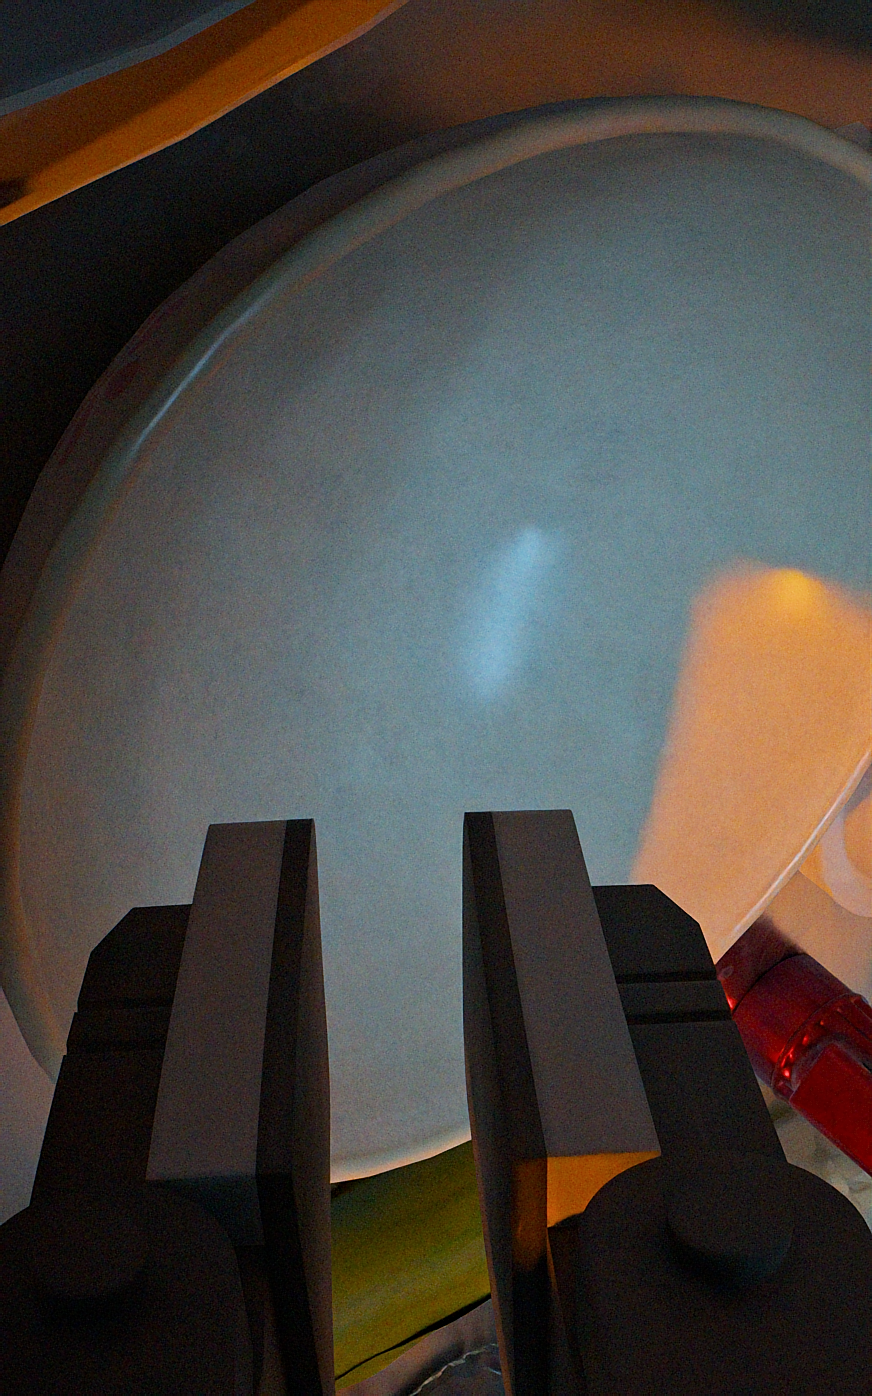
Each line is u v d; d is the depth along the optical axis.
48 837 0.139
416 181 0.095
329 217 0.093
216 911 0.077
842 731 0.205
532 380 0.175
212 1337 0.052
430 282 0.150
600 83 0.161
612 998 0.075
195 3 0.069
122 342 0.138
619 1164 0.066
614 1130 0.067
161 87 0.069
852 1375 0.055
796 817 0.209
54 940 0.136
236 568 0.167
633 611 0.203
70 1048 0.073
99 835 0.153
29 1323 0.050
